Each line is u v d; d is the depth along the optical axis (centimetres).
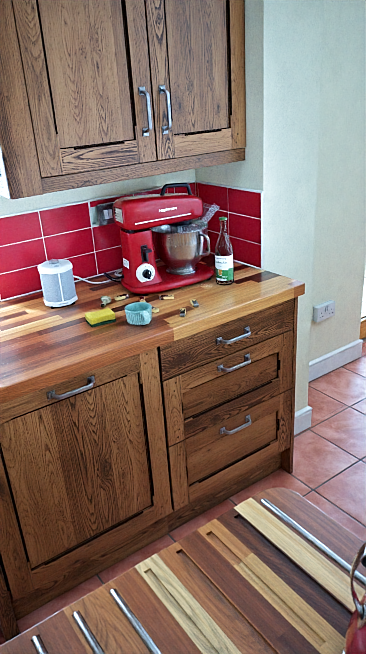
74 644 74.8
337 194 277.1
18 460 156.3
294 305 205.2
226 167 219.3
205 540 90.4
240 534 91.1
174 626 76.3
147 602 80.2
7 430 151.2
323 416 277.7
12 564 165.5
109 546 187.4
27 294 208.5
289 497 98.4
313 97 205.6
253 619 76.6
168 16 172.2
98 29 160.7
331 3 236.2
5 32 145.7
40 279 210.1
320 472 238.6
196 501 215.7
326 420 274.3
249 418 208.1
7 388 143.5
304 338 248.0
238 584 82.0
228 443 209.0
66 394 153.5
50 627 77.4
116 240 224.3
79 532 178.5
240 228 222.0
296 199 217.2
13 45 147.9
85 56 160.9
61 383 155.7
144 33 168.4
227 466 212.3
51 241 207.9
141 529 202.1
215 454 206.5
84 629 76.2
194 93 186.3
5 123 152.9
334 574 82.6
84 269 219.8
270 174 204.9
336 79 251.9
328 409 283.3
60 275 188.4
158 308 183.9
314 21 194.6
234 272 217.0
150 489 191.7
